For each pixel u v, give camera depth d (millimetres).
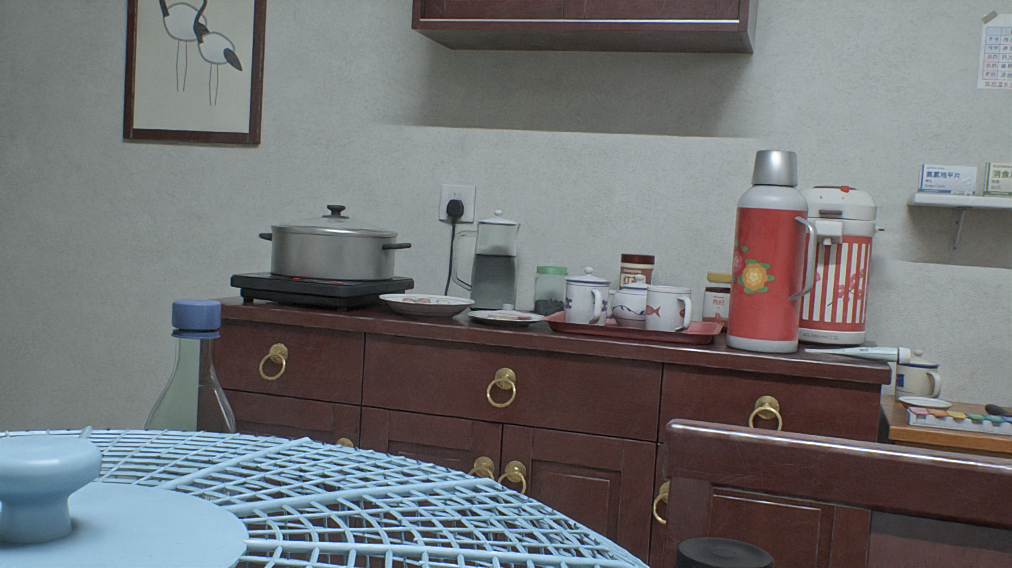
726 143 2194
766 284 1788
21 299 2755
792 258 1790
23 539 300
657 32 1992
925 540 755
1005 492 731
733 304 1835
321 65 2463
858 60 2108
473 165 2363
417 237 2412
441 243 2395
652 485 1838
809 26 2133
